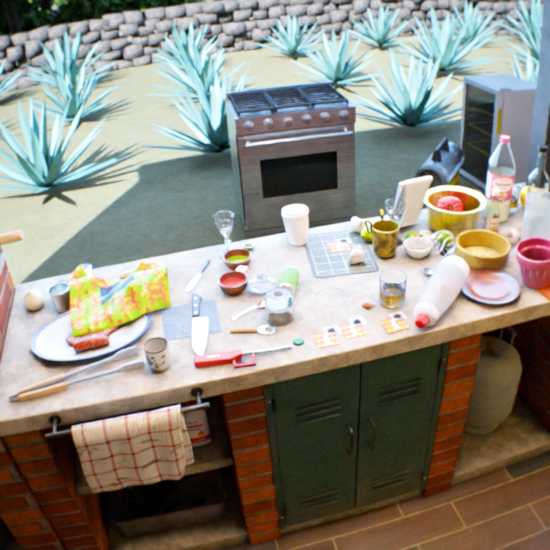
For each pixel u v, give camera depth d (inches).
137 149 230.53
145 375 61.42
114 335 67.53
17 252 163.81
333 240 82.80
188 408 58.20
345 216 155.53
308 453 72.44
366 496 81.18
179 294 74.12
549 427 90.66
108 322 67.86
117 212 180.63
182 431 61.00
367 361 66.21
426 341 65.05
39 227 176.77
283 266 78.04
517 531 78.20
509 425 93.20
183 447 60.49
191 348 64.82
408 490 83.25
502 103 158.05
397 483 80.98
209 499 85.70
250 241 84.44
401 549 78.35
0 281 71.92
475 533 79.02
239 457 69.48
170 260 81.53
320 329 66.12
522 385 97.48
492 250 77.06
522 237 79.46
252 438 68.25
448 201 82.71
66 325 69.30
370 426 72.62
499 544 76.82
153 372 61.77
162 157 219.59
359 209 169.95
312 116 138.64
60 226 175.88
